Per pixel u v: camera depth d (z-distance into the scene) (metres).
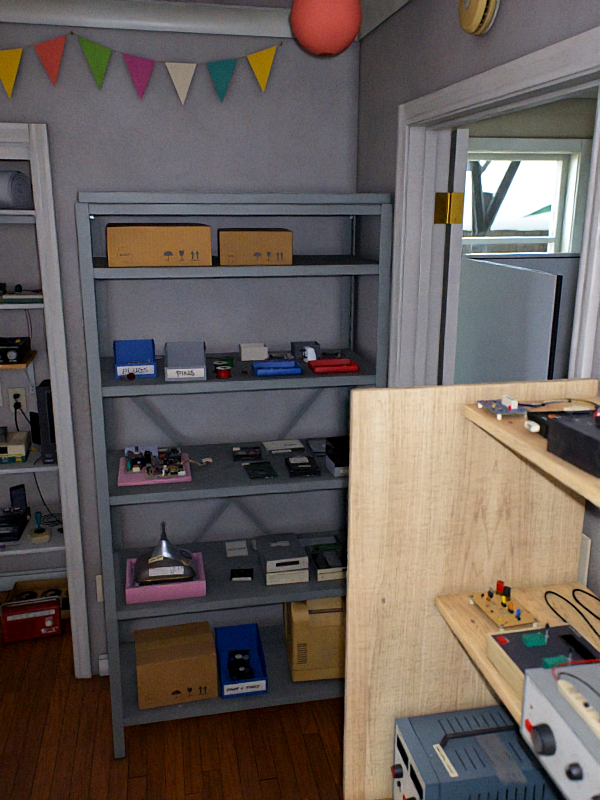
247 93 2.474
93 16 2.317
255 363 2.387
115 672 2.392
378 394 1.127
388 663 1.257
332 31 1.706
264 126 2.511
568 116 3.899
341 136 2.570
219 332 2.660
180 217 2.532
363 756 1.296
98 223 2.457
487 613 1.168
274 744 2.539
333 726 2.625
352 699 1.261
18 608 3.124
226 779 2.388
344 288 2.681
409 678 1.274
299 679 2.617
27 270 3.201
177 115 2.448
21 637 3.128
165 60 2.399
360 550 1.191
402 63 2.102
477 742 1.228
